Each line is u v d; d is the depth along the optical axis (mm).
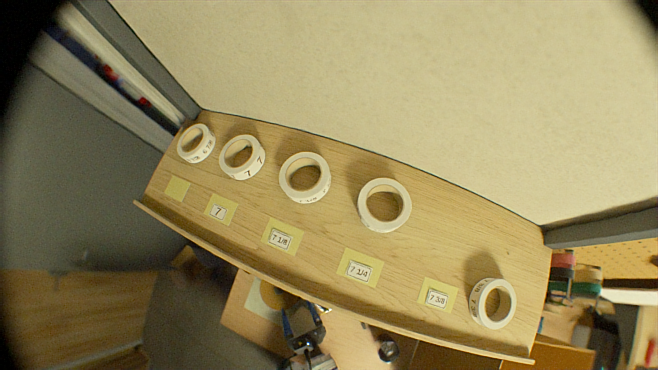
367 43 127
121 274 1150
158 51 169
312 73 178
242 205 270
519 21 66
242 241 259
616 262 200
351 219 266
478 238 260
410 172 281
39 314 444
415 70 137
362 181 277
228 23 128
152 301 1528
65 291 655
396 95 172
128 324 1252
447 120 176
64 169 452
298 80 193
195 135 290
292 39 140
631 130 68
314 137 293
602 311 595
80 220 594
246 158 286
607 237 147
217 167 284
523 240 260
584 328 606
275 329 703
